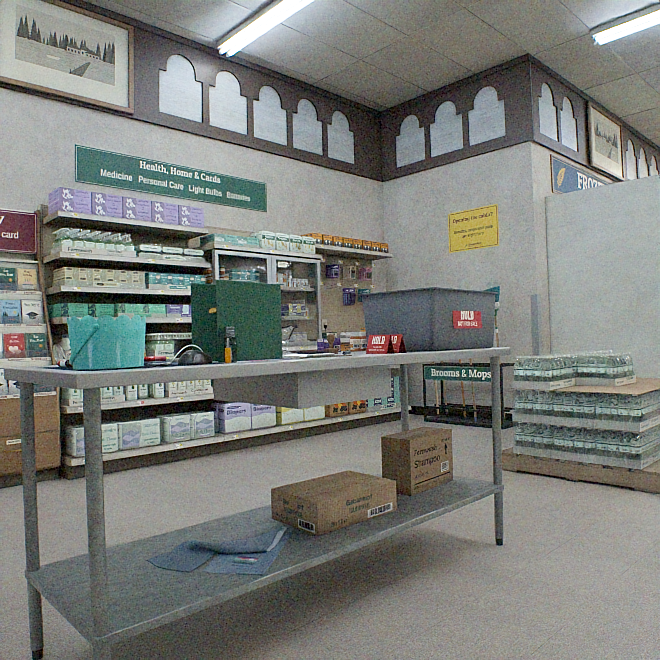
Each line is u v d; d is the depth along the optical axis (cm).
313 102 617.4
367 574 217.4
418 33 513.1
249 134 556.5
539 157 567.6
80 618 132.1
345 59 559.7
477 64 575.6
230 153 542.7
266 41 520.4
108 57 455.5
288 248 528.8
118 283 418.9
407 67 579.2
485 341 240.6
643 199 502.8
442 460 247.7
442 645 164.6
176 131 503.2
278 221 581.4
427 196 648.0
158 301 478.9
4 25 401.0
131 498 333.2
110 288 410.9
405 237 672.0
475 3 465.3
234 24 489.6
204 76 522.3
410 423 596.6
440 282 636.5
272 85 578.2
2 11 400.1
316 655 161.4
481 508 296.3
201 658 160.9
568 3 466.8
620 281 518.7
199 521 287.8
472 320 231.8
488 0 462.1
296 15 478.9
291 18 483.3
